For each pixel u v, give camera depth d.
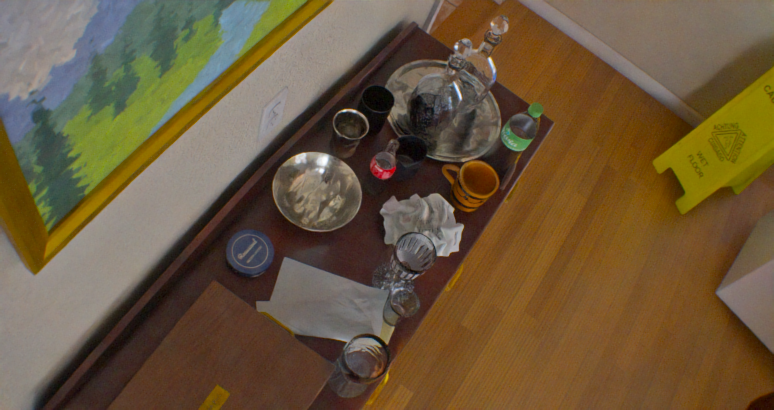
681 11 2.742
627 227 2.708
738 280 2.455
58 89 0.600
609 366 2.384
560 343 2.381
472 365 2.260
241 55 0.937
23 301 0.829
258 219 1.378
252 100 1.141
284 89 1.243
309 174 1.414
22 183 0.628
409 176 1.494
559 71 3.035
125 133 0.779
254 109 1.179
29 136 0.603
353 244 1.405
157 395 1.074
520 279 2.466
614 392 2.339
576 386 2.315
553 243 2.578
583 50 3.149
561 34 3.161
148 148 0.844
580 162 2.807
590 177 2.782
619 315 2.498
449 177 1.493
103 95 0.680
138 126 0.797
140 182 0.944
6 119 0.554
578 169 2.786
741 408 2.435
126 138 0.789
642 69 3.069
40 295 0.866
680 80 2.984
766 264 2.316
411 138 1.483
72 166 0.713
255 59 0.962
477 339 2.311
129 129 0.781
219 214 1.291
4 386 0.926
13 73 0.525
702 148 2.678
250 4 0.854
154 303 1.232
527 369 2.302
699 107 3.020
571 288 2.502
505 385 2.254
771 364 2.570
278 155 1.379
